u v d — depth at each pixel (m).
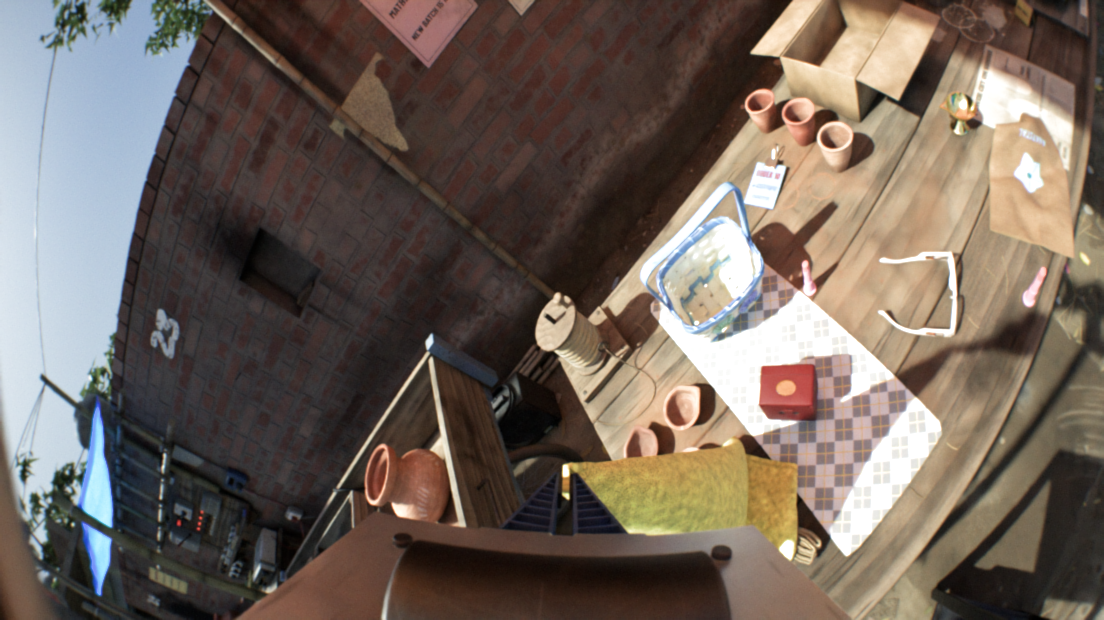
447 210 1.570
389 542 0.092
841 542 0.413
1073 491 0.343
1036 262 0.300
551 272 2.058
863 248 0.561
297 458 1.899
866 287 0.535
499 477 0.910
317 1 1.030
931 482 0.353
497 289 1.969
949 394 0.375
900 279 0.493
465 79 1.423
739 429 0.605
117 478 1.140
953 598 0.452
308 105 1.194
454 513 1.012
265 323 1.487
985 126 0.416
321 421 1.867
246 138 1.125
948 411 0.369
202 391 1.442
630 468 0.261
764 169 0.768
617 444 0.756
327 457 1.994
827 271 0.599
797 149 0.736
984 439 0.310
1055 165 0.277
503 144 1.624
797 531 0.449
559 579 0.063
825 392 0.524
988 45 0.422
